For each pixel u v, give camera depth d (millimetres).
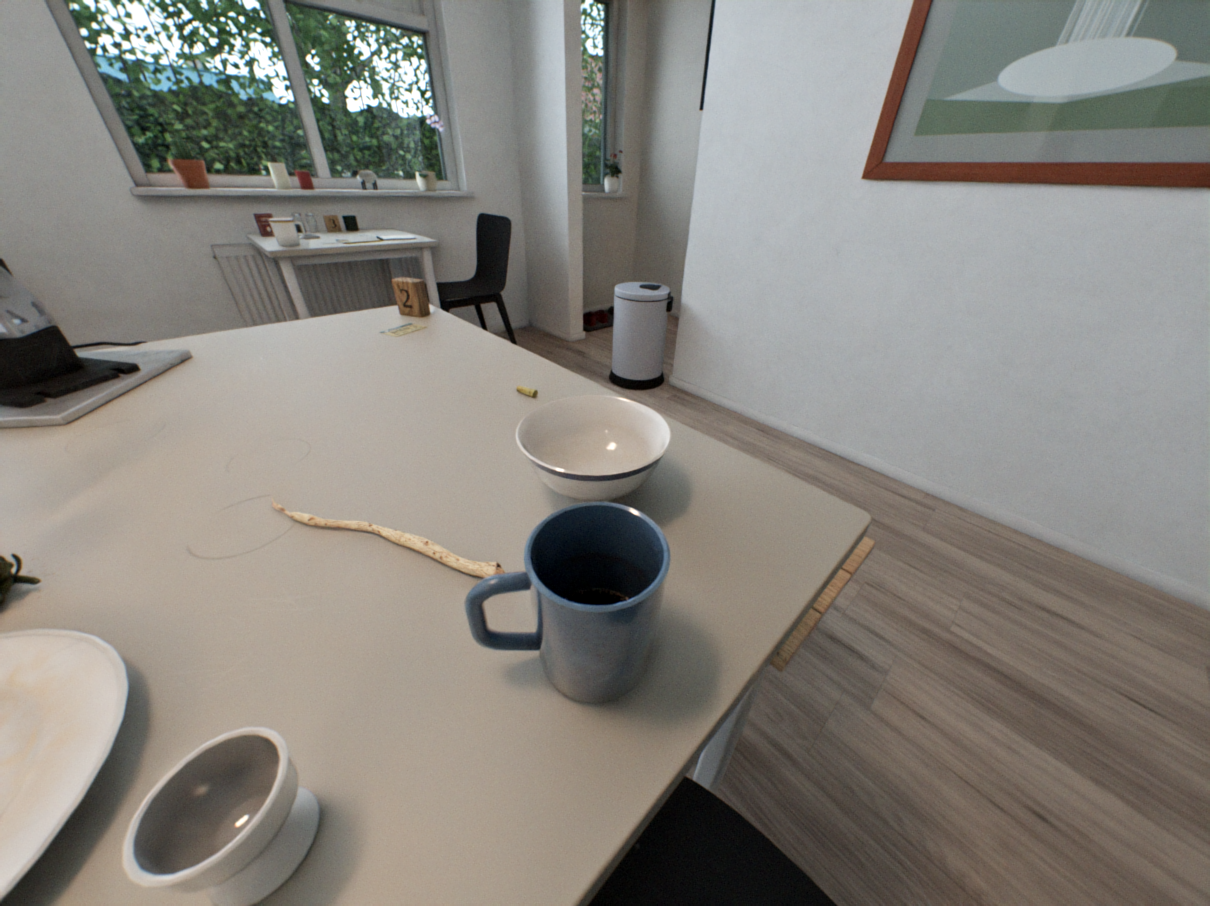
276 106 4060
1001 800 835
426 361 711
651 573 265
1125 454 1258
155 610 300
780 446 1942
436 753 232
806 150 1586
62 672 245
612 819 210
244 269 2038
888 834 786
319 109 4438
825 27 1423
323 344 764
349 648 281
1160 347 1143
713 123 1801
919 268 1462
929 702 991
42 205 1641
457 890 188
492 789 219
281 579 326
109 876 188
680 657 283
